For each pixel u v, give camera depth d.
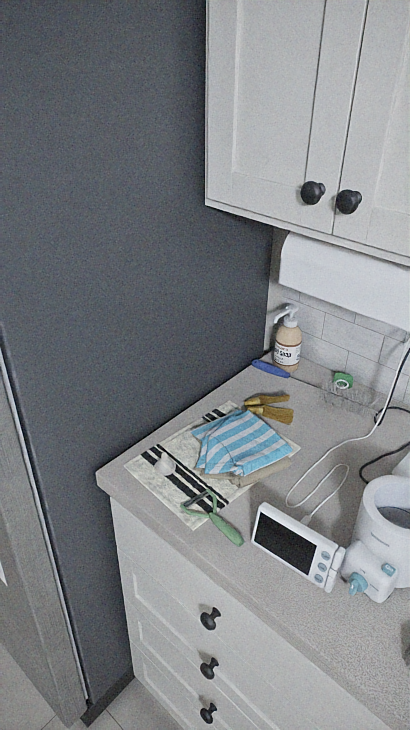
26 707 1.537
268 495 0.999
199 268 1.063
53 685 1.276
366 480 1.025
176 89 0.845
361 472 1.043
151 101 0.818
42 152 0.716
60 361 0.883
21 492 0.934
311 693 0.850
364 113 0.697
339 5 0.664
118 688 1.532
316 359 1.350
